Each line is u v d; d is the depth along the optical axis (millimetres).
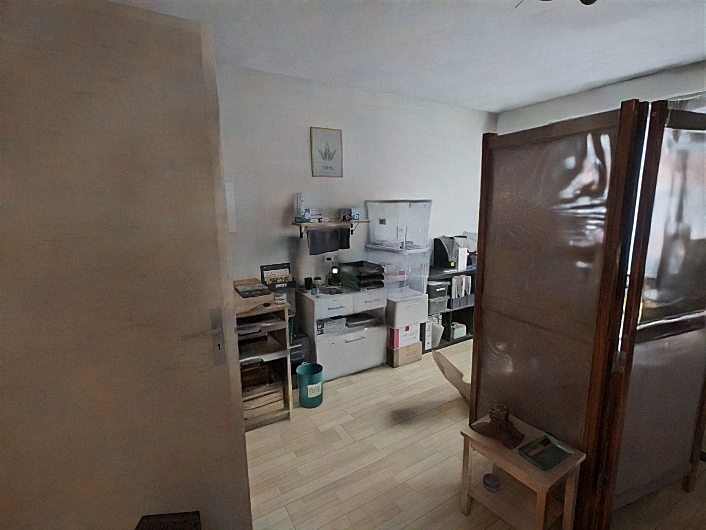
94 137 994
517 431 1515
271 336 2525
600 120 1291
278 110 2737
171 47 1058
